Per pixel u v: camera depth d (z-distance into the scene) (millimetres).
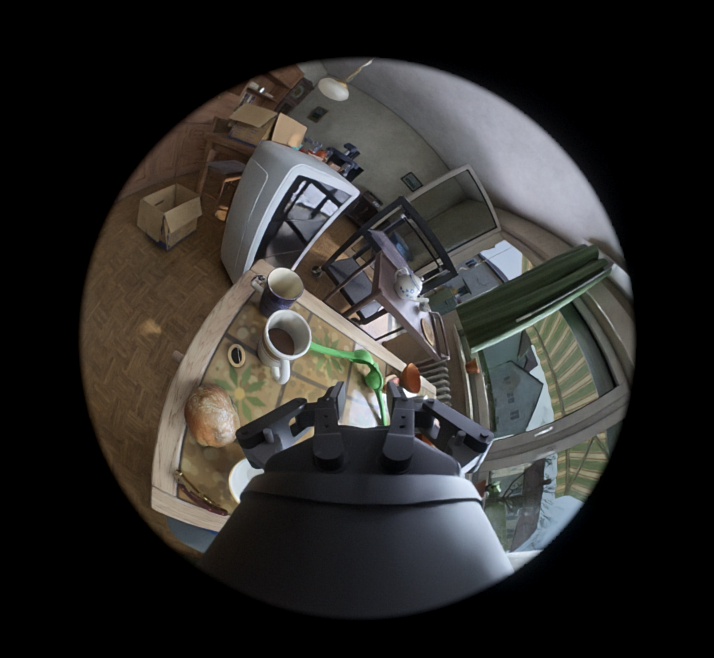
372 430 71
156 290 319
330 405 96
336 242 1916
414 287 673
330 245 1779
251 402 218
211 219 646
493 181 699
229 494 101
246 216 419
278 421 72
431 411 84
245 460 147
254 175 284
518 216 758
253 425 62
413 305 860
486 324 739
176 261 432
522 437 405
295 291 298
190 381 143
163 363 334
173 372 375
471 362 878
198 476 80
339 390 123
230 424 144
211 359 186
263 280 243
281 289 310
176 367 397
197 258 572
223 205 736
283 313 233
